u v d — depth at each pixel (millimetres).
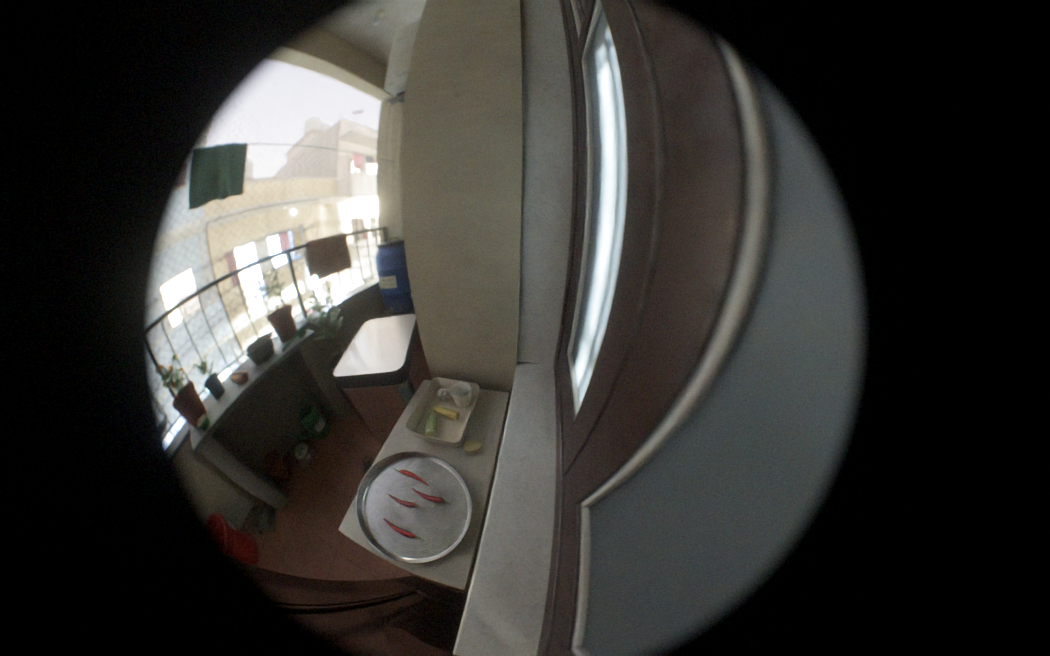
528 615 79
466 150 315
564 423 325
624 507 96
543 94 235
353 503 247
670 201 70
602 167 198
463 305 500
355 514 227
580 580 81
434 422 458
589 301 300
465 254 436
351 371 507
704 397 61
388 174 1350
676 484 59
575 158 284
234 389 307
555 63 177
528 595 110
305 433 794
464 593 303
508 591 117
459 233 413
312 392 919
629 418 112
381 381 527
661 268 89
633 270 126
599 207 234
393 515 252
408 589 205
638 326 122
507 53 163
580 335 347
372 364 545
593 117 184
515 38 129
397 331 727
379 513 247
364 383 514
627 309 136
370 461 783
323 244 962
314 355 795
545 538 192
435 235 421
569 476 220
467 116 270
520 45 144
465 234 412
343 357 563
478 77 209
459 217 395
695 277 61
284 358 578
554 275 449
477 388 560
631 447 99
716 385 55
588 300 306
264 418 522
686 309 69
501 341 535
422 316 536
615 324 159
